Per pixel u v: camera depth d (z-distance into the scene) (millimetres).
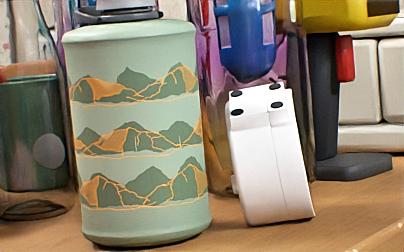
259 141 736
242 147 736
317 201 837
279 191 738
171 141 716
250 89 774
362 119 1021
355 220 758
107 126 711
